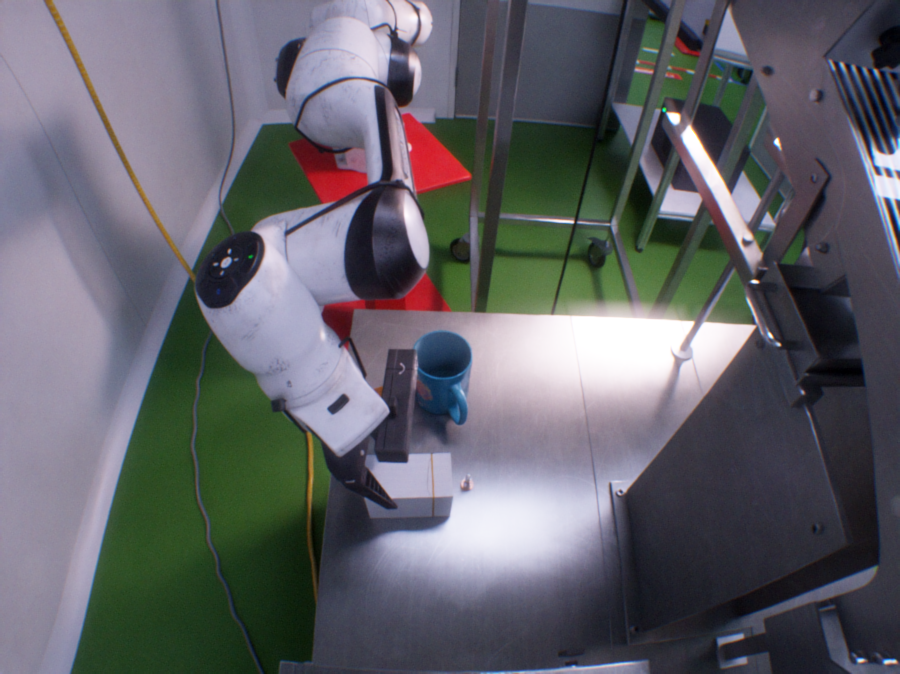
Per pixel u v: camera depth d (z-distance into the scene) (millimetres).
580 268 1953
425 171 1176
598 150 2473
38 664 981
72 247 1188
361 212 436
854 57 313
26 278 1009
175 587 1200
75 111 1108
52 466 1114
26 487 1004
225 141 2189
